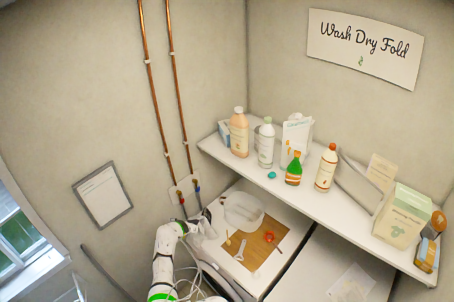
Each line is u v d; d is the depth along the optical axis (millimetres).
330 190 952
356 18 748
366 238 716
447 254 475
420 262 530
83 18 556
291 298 933
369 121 954
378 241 691
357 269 995
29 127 527
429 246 540
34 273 635
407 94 734
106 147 855
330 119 1135
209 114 1309
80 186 787
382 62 756
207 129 1345
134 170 1025
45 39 468
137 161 1022
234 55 1273
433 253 508
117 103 828
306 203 904
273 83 1320
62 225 751
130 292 1281
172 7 832
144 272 1339
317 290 946
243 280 1044
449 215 596
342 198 904
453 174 637
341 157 825
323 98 1110
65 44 544
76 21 539
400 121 814
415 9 522
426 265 500
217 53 1164
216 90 1276
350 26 791
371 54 780
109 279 1006
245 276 1063
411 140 798
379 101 867
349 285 926
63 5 466
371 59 792
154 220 1258
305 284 987
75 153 735
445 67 524
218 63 1201
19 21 348
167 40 895
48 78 538
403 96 754
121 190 985
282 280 1025
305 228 1288
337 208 862
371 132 968
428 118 684
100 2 578
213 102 1296
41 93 533
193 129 1253
